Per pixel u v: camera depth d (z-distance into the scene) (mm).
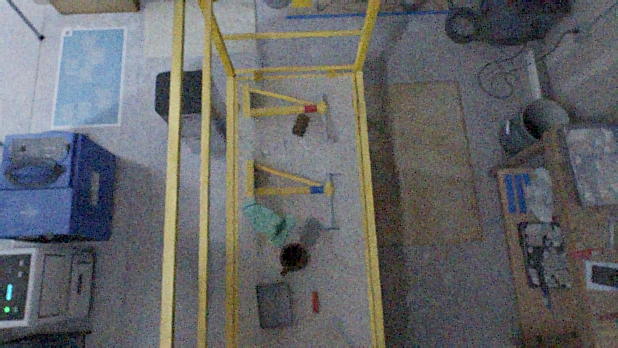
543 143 2185
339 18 3151
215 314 2615
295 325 1872
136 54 3062
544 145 2114
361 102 2155
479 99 2994
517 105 2985
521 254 2535
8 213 2242
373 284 1928
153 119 2936
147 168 2847
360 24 3139
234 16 3143
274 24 3134
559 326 2433
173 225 972
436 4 3187
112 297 2635
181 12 1114
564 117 2594
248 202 2017
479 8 3182
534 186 2597
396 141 2907
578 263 1870
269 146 2093
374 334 1874
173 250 958
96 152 2556
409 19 3154
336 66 2178
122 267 2682
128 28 3115
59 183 2286
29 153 2323
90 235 2443
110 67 3029
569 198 1940
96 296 2636
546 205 2570
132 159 2862
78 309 2440
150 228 2745
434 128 2935
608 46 2433
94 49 3064
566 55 2817
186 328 2593
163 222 2756
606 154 1961
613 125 2012
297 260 1943
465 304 2641
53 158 2317
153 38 3093
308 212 2011
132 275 2670
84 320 2600
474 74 3043
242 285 1924
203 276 1255
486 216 2783
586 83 2632
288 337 1869
